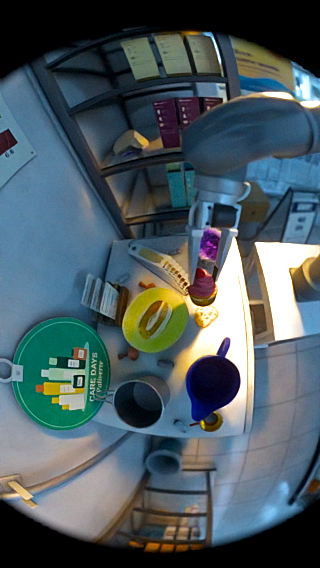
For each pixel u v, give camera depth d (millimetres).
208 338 373
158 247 513
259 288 1224
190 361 360
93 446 319
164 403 263
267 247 491
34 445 147
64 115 188
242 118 77
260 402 867
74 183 353
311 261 358
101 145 432
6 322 187
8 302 195
